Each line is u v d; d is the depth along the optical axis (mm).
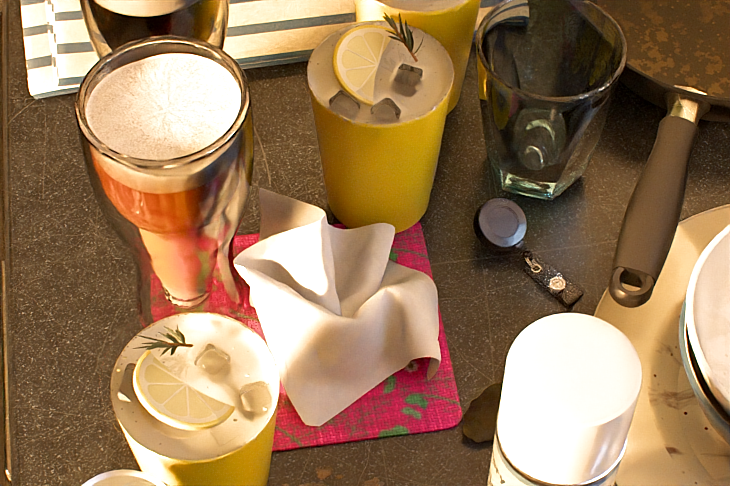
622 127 1020
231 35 1053
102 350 915
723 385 832
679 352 897
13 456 874
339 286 928
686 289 910
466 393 900
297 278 876
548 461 676
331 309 877
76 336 921
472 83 1042
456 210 978
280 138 1012
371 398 895
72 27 1052
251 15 1065
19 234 965
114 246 960
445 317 931
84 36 1047
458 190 988
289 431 882
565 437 657
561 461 673
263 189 898
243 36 1052
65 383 902
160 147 785
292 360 875
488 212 948
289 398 883
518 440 679
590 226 972
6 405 1029
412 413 889
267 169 997
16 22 1075
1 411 1942
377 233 927
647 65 1046
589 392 661
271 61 1046
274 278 894
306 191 987
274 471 869
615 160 1003
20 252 957
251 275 868
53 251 958
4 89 1040
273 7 1070
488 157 1004
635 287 909
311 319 864
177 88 808
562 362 669
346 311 891
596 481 695
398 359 892
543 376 665
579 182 992
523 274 950
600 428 654
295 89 1038
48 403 893
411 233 965
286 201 891
